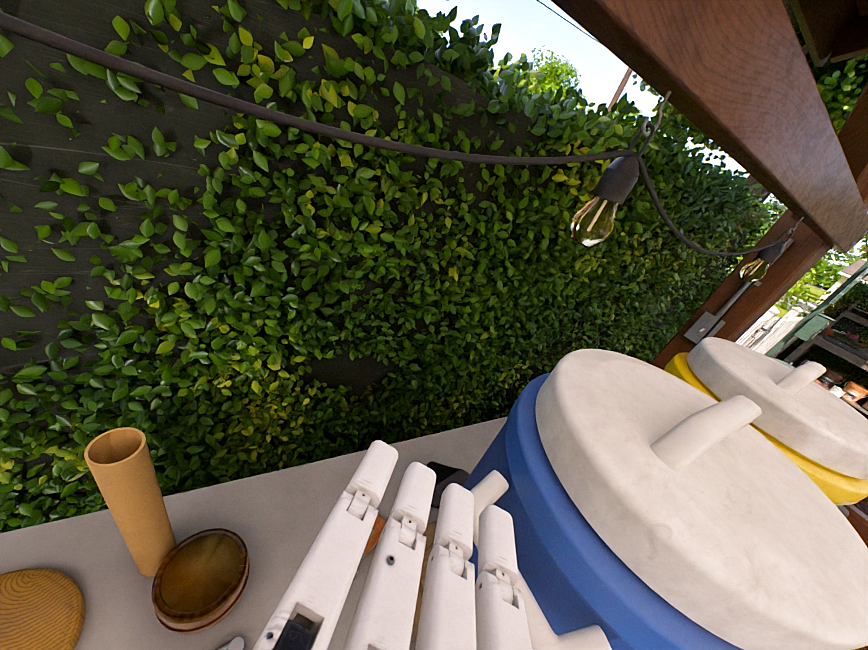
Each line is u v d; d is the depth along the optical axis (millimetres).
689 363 535
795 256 967
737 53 273
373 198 692
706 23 240
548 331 1341
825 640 162
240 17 459
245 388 818
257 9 472
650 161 978
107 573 421
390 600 85
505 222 948
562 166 913
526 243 962
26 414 663
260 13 476
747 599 166
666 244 1458
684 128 5310
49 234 506
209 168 563
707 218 1380
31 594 372
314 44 524
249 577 466
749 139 360
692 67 261
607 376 302
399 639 78
